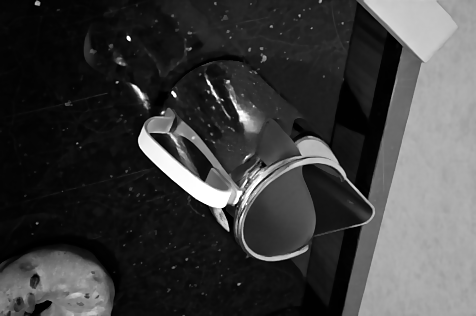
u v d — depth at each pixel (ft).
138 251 1.394
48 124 1.120
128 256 1.387
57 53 1.057
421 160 1.503
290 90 1.376
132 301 1.463
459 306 1.508
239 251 1.558
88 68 1.106
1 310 1.169
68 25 1.041
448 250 1.497
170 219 1.395
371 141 1.529
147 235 1.384
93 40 1.082
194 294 1.557
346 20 1.349
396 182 1.588
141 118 1.222
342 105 1.603
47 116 1.111
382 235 1.676
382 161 1.538
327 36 1.347
